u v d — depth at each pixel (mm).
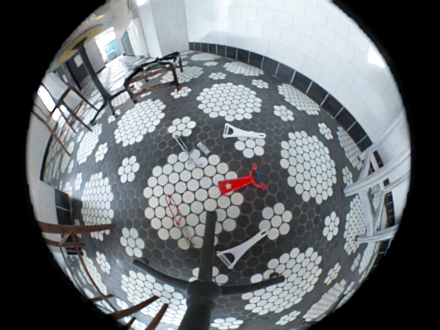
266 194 384
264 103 598
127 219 333
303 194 374
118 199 366
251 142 479
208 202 377
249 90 655
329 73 406
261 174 417
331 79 424
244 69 820
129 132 523
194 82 709
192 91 653
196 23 764
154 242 305
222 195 387
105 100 560
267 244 304
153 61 638
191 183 406
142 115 577
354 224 259
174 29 819
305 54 448
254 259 282
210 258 233
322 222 312
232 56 925
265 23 435
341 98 442
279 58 632
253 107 578
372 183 166
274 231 323
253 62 829
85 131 581
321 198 358
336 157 442
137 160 447
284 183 398
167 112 572
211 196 386
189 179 412
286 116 556
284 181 402
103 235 278
